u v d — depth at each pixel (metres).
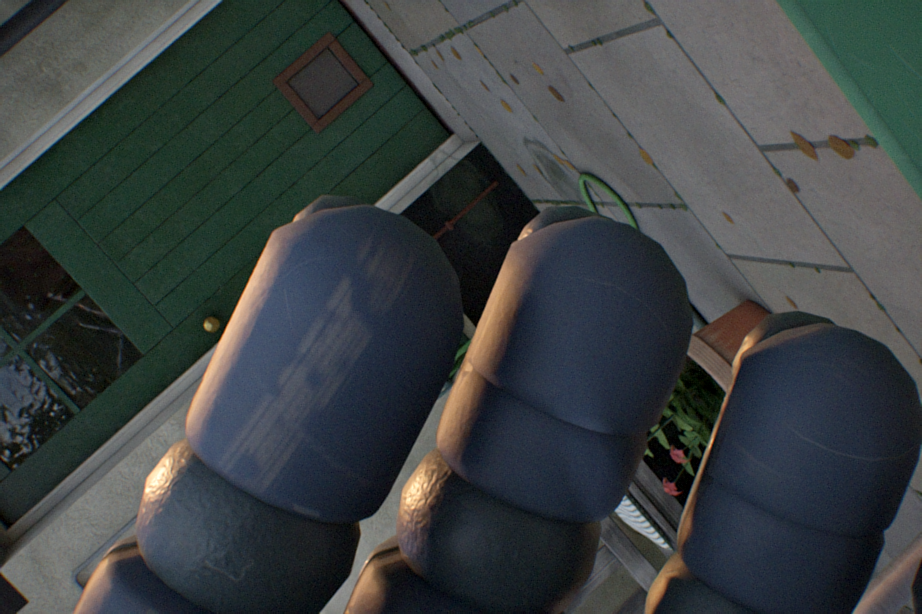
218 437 0.084
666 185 3.260
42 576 4.333
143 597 0.085
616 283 0.090
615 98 3.101
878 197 2.358
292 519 0.085
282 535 0.084
